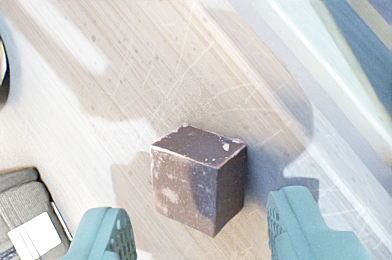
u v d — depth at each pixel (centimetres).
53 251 25.6
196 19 14.0
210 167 13.3
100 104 19.6
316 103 17.4
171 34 15.0
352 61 21.6
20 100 24.7
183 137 15.2
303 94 14.7
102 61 18.2
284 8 20.2
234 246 17.6
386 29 60.7
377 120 19.2
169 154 14.2
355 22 26.0
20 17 21.1
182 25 14.5
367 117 19.1
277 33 20.3
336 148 13.9
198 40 14.4
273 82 13.9
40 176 27.3
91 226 9.1
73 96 20.8
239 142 14.8
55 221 26.4
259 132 14.3
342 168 13.4
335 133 14.4
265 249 16.5
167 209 15.5
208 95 15.1
